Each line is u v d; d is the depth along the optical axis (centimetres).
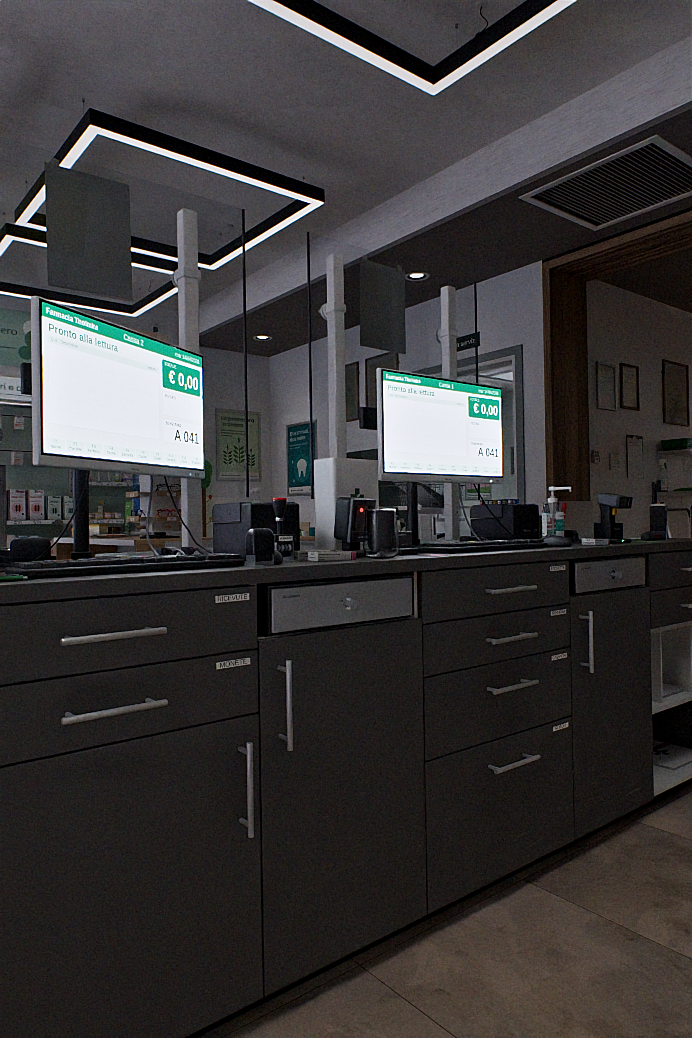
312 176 405.8
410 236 422.0
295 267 516.3
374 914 160.0
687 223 392.3
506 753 189.7
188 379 177.9
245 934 139.3
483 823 183.5
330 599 153.5
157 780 128.5
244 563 149.6
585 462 478.6
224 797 136.9
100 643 122.5
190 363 178.8
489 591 184.1
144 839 126.8
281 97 329.8
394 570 165.3
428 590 172.4
